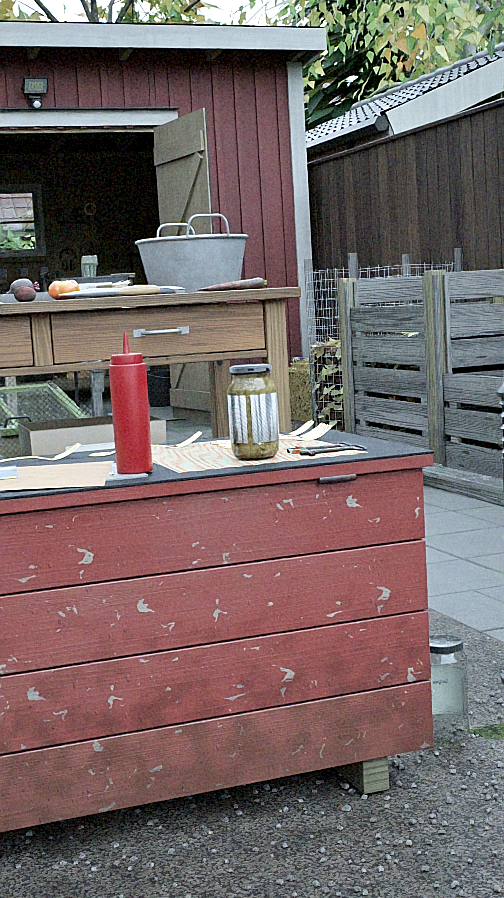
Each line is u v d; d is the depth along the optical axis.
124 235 10.866
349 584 1.865
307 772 2.042
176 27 7.824
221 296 3.418
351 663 1.879
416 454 1.866
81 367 3.344
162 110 8.124
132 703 1.765
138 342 3.391
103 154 10.661
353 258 6.224
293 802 1.924
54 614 1.713
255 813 1.890
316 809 1.893
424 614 1.914
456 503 4.481
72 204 10.600
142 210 10.898
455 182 6.772
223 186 8.328
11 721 1.707
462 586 3.237
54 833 1.855
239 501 1.790
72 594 1.719
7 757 1.710
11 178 10.414
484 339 5.233
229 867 1.715
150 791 1.788
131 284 5.418
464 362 5.211
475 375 4.895
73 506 1.712
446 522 4.128
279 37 8.064
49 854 1.785
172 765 1.796
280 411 3.544
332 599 1.858
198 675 1.796
